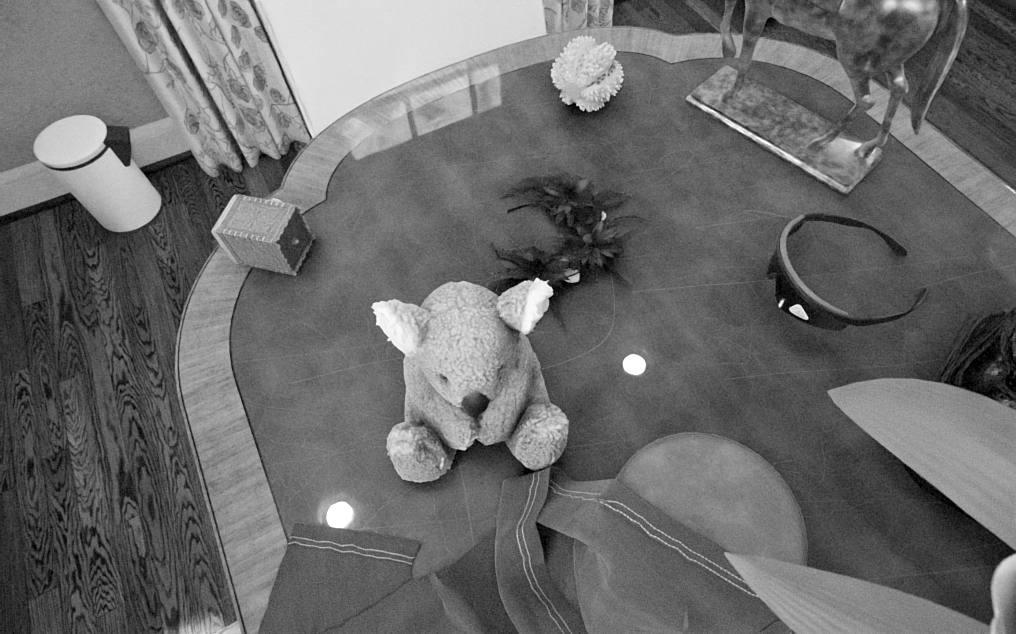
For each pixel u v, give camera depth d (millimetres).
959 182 801
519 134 866
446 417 598
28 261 1726
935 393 326
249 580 580
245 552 593
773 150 832
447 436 604
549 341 700
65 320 1625
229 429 657
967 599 557
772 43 951
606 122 873
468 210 799
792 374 672
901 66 711
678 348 691
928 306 710
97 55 1605
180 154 1896
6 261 1728
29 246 1753
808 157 813
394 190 820
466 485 620
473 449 639
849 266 740
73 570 1310
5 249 1749
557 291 734
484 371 516
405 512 608
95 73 1634
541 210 796
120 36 1492
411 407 637
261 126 1774
